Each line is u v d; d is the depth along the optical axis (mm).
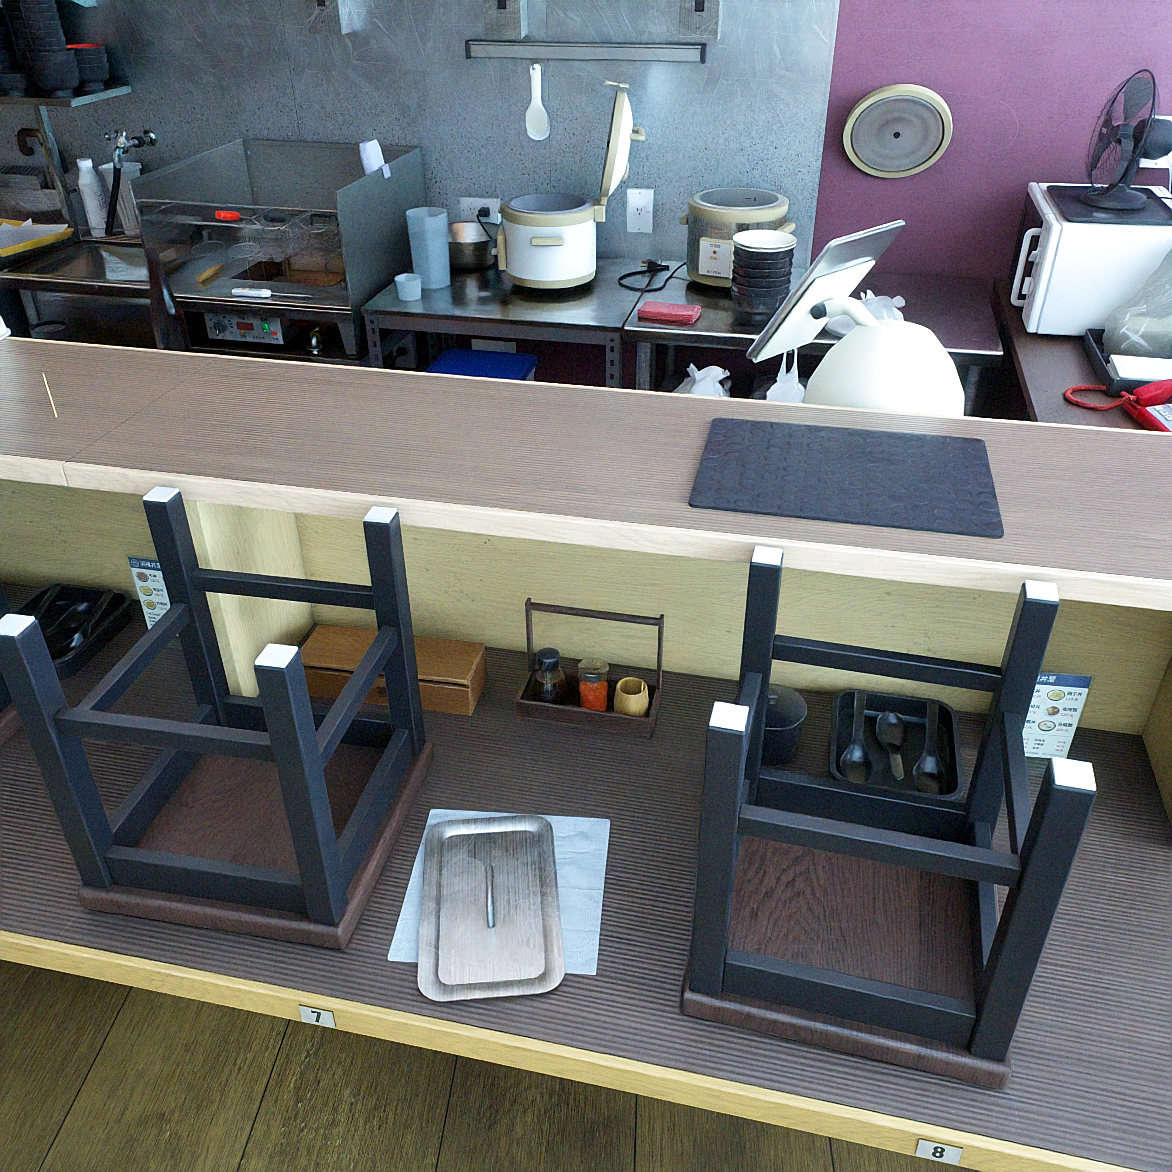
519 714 1523
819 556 1161
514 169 3171
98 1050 1887
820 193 3011
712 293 2938
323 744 1115
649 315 2759
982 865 922
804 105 2899
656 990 1147
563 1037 1101
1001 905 1241
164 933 1218
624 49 2897
